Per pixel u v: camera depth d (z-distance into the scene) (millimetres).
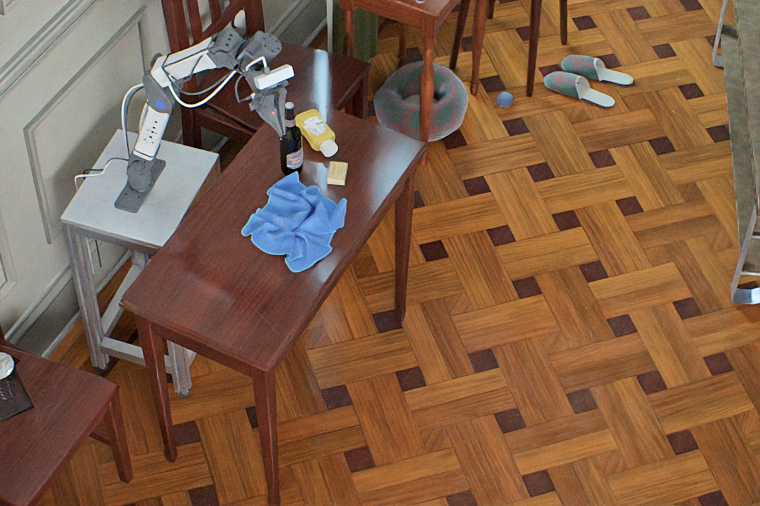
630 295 4647
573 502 4142
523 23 5509
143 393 4366
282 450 4244
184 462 4209
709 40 5477
